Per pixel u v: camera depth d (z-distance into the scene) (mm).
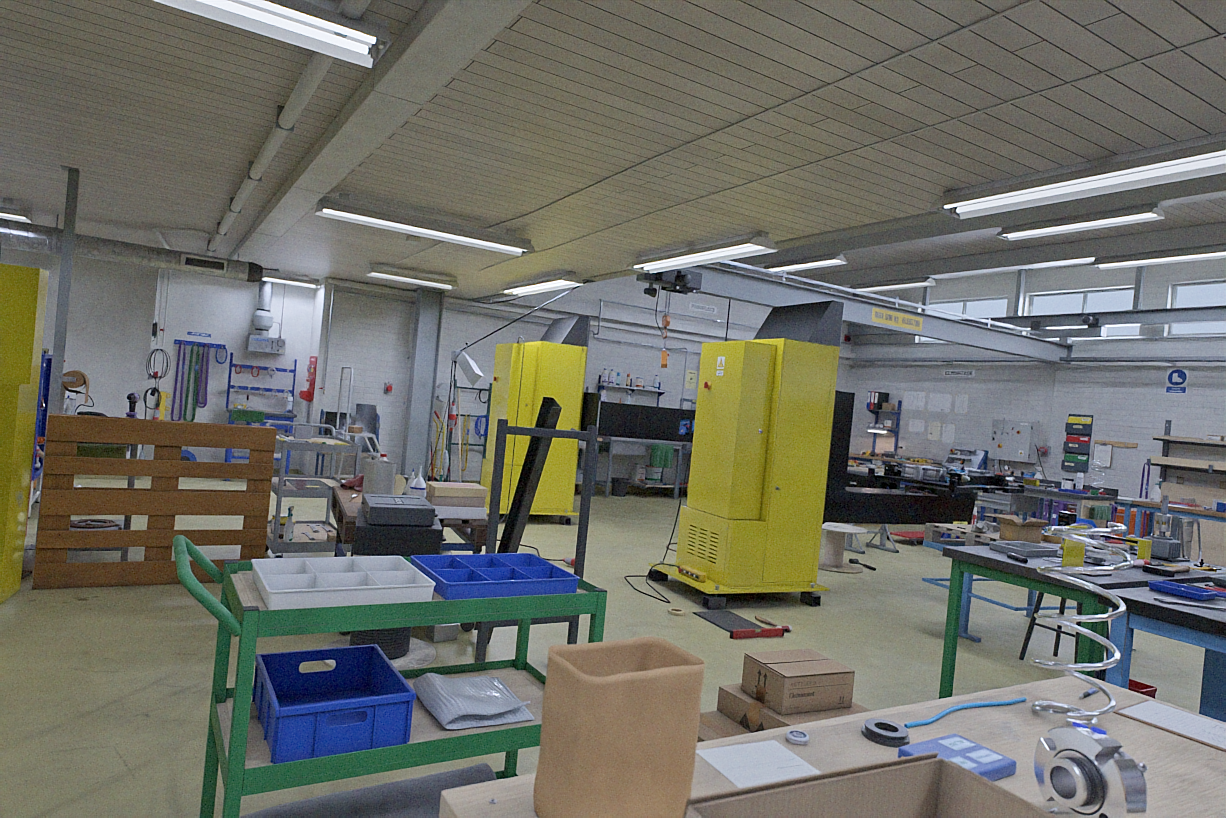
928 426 13058
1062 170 3464
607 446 11424
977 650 5014
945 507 6716
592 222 5381
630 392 11930
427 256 7443
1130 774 975
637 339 12116
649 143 3667
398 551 3554
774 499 5680
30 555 5139
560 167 4180
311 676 1989
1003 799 785
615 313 11729
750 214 4771
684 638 4642
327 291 9689
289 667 1960
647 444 11555
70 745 2708
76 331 8392
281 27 2552
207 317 9598
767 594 6020
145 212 6623
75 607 4173
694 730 934
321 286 9841
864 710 2587
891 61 2600
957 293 12786
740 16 2430
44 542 4428
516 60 2902
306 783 1617
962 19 2331
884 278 12348
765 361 5673
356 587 1717
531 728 1884
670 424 8799
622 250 6252
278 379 10058
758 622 5169
